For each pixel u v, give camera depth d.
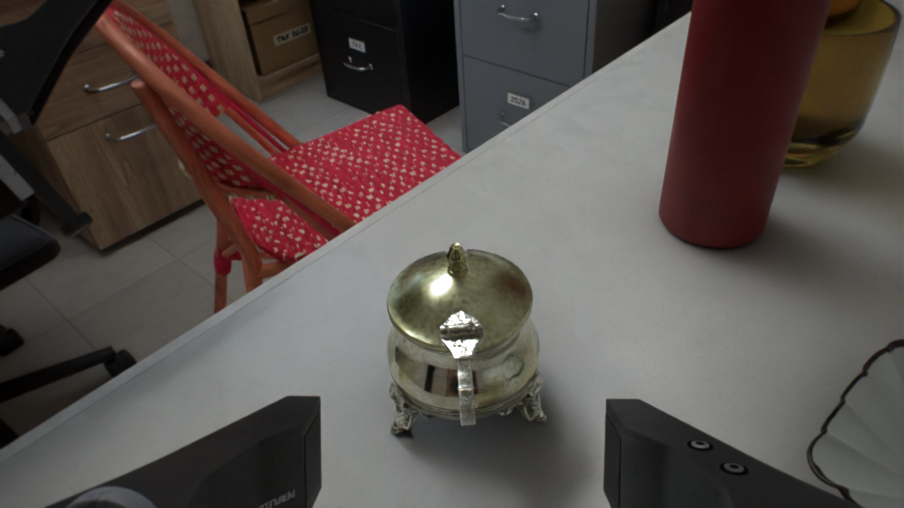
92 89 1.650
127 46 0.880
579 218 0.376
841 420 0.241
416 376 0.245
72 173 1.717
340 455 0.263
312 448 0.167
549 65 1.798
